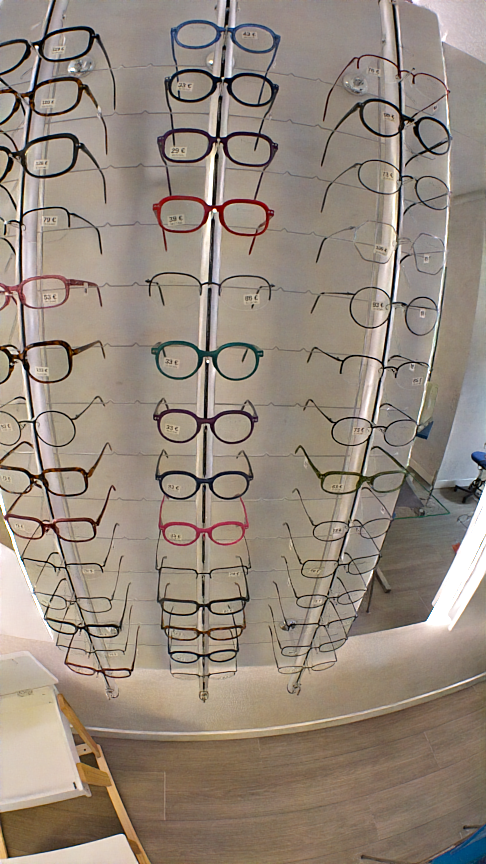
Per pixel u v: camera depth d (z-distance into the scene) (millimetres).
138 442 570
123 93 346
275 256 473
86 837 746
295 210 446
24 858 474
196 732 1230
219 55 241
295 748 1227
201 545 487
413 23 290
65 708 880
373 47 323
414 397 583
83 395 529
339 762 1142
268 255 472
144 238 445
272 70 346
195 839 812
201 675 635
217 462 597
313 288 496
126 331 497
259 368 540
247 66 342
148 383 532
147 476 596
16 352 488
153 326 499
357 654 1058
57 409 533
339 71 347
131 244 447
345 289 500
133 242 446
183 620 756
